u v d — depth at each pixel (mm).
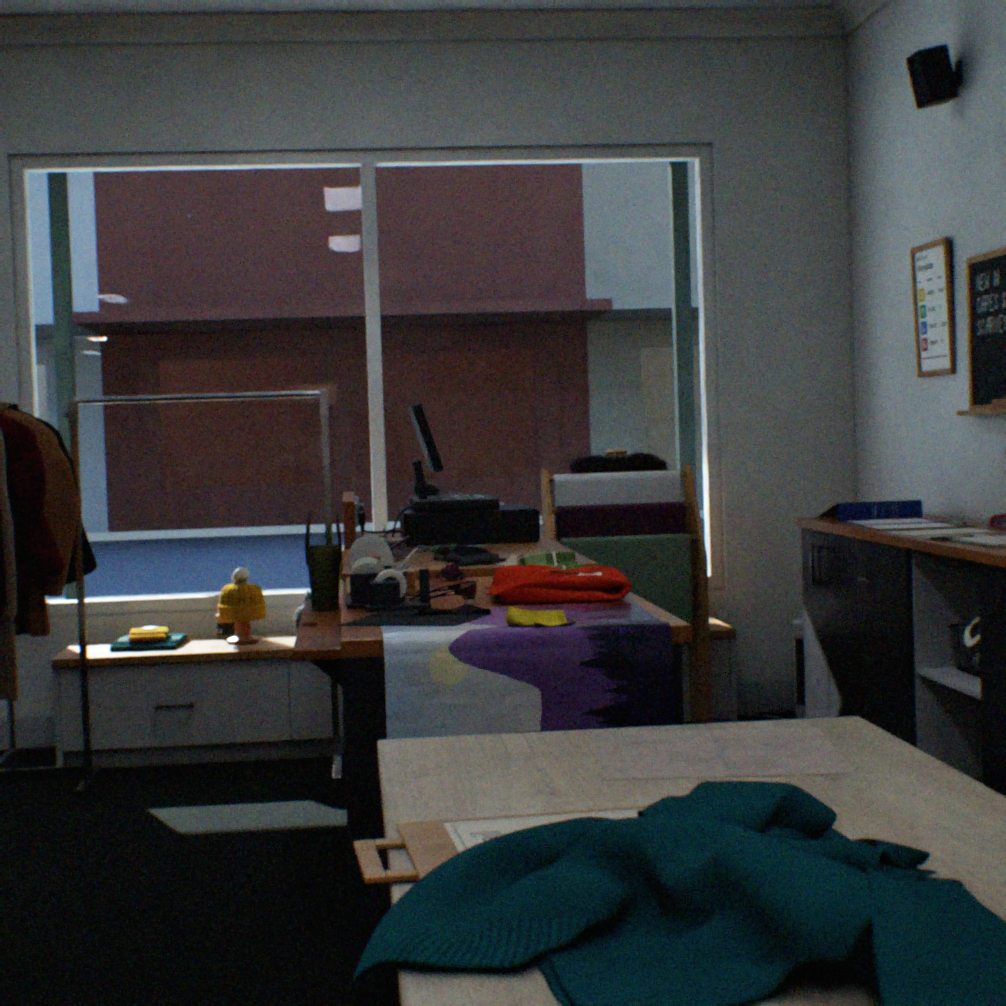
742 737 1916
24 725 6897
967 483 5913
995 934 1146
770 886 1080
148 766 6443
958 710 5196
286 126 6921
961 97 5837
